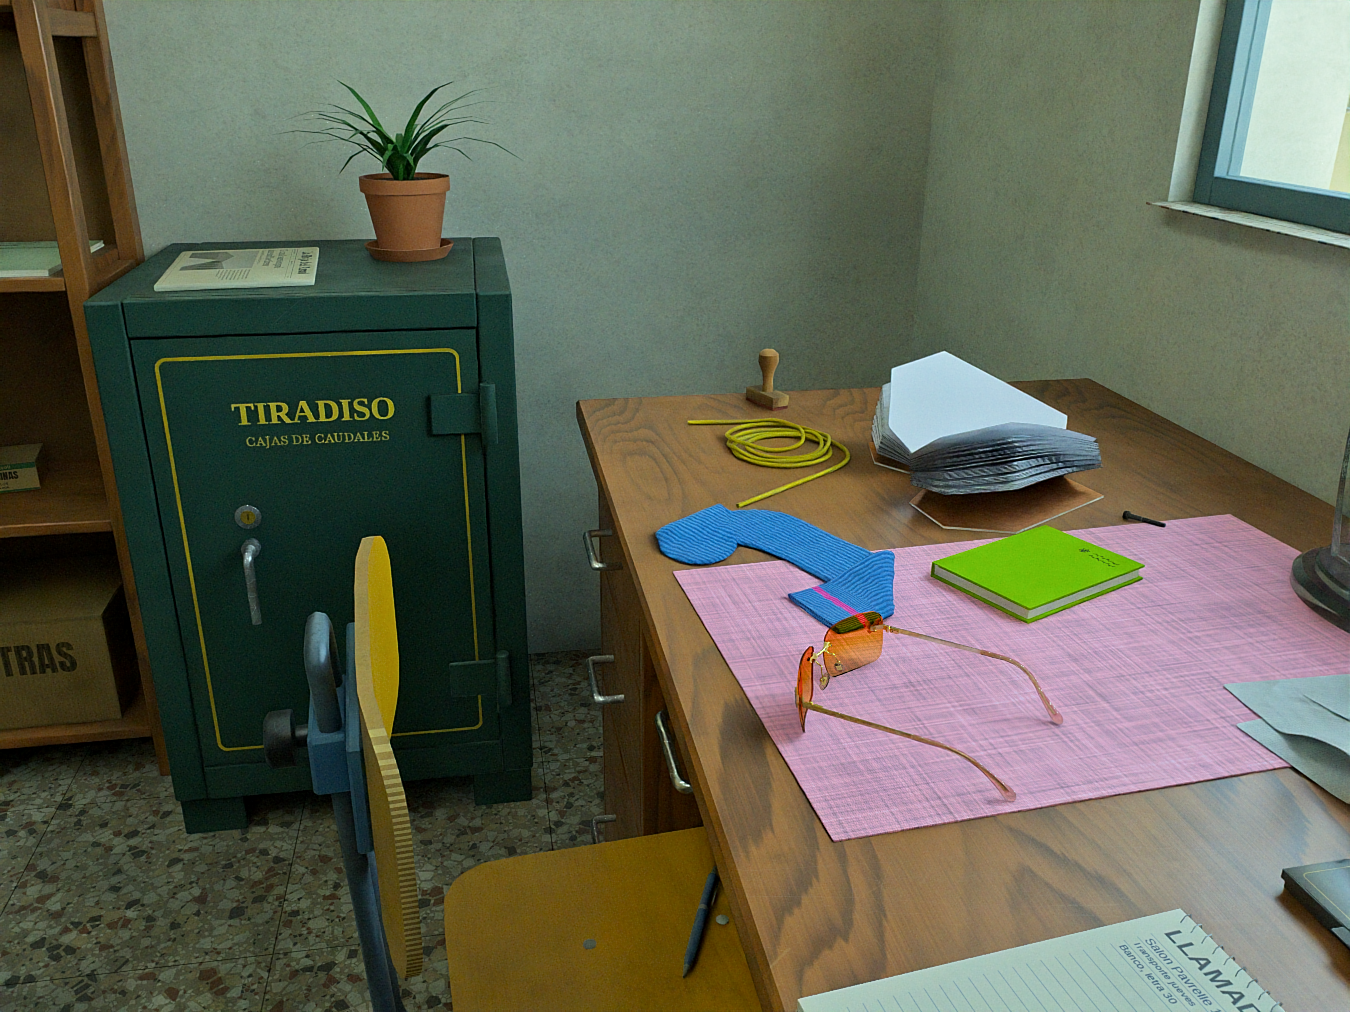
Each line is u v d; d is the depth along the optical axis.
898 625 0.887
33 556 2.087
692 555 1.001
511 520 1.691
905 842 0.645
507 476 1.664
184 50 1.841
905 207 2.141
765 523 1.071
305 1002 1.491
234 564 1.643
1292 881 0.602
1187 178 1.388
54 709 1.906
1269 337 1.230
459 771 1.836
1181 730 0.751
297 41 1.864
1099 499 1.145
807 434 1.319
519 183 2.006
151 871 1.726
